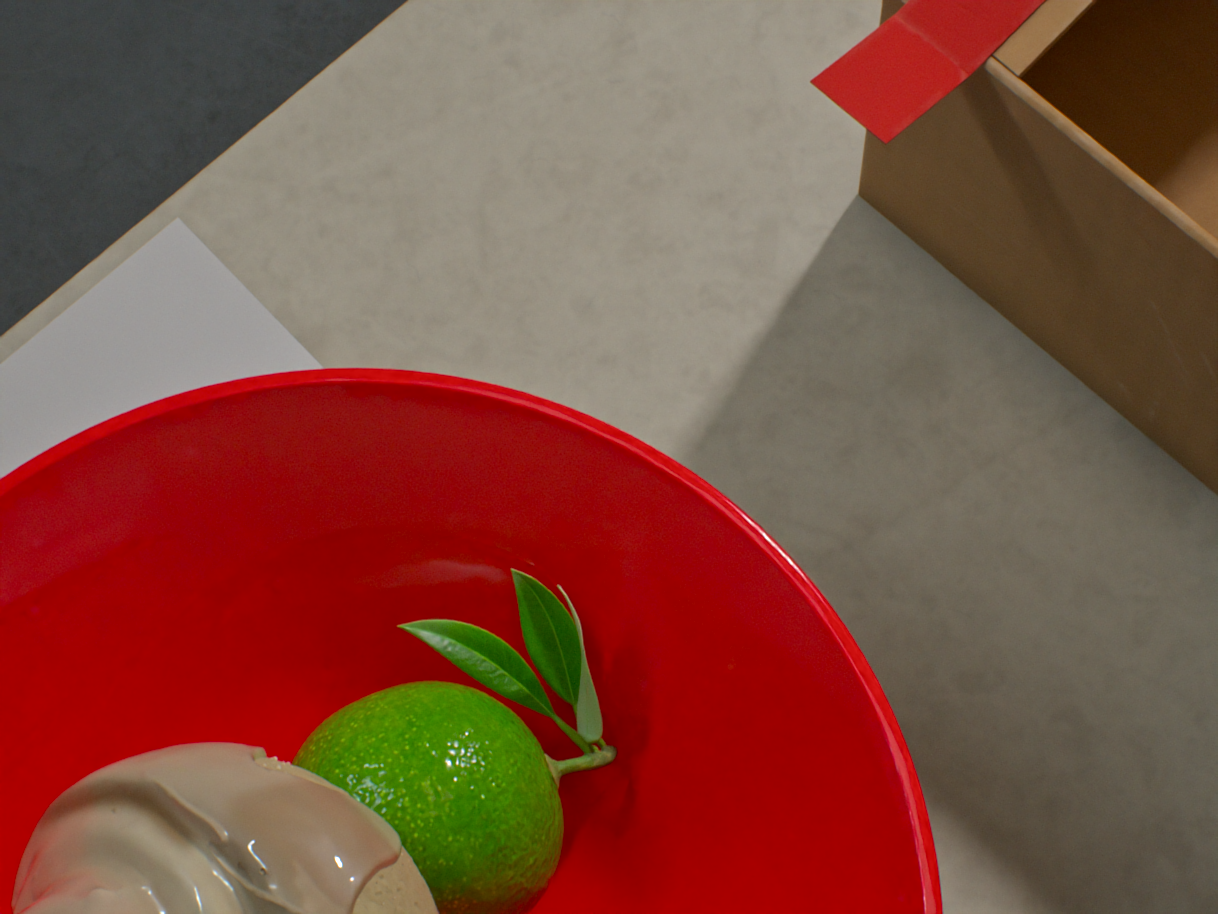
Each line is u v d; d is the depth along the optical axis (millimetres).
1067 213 755
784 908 720
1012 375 821
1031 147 744
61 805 697
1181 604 802
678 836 740
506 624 749
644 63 848
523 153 840
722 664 728
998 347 823
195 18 1855
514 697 735
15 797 737
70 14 1856
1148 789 787
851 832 709
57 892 679
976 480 812
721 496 720
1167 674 796
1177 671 796
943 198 799
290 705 759
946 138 773
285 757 760
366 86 847
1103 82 841
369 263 831
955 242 813
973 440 815
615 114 844
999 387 820
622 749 746
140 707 749
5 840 736
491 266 831
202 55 1848
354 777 709
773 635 719
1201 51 844
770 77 847
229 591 747
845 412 818
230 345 822
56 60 1847
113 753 749
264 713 758
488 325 826
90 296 826
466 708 719
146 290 826
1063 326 803
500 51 849
